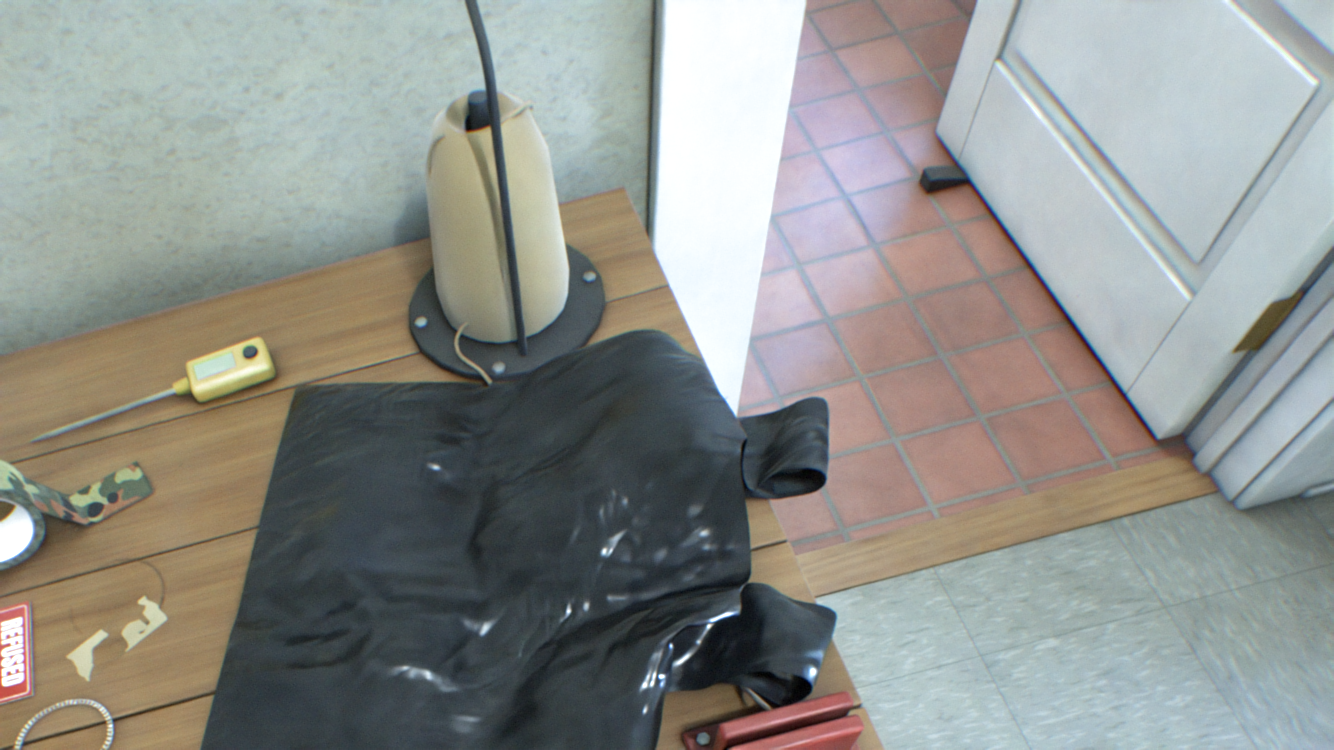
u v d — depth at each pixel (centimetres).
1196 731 134.2
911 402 164.1
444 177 54.2
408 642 53.2
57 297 70.6
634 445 52.5
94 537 62.0
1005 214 175.4
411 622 53.7
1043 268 169.2
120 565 61.0
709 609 46.4
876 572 150.6
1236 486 146.2
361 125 64.4
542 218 56.7
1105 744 135.0
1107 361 159.9
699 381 53.5
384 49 60.3
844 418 164.4
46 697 57.2
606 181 72.6
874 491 157.4
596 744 47.4
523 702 51.5
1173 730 134.7
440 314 65.7
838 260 180.0
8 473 58.3
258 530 59.9
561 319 64.1
